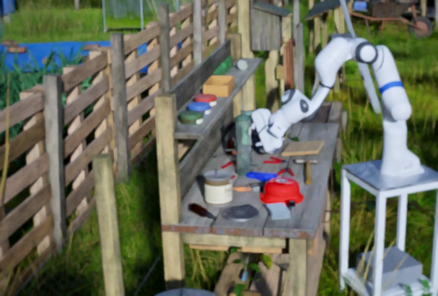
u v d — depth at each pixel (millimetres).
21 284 4032
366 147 6501
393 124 3741
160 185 3010
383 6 11387
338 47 3567
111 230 2670
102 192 2628
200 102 3241
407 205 4645
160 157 2977
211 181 3175
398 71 8836
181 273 3116
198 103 3226
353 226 4801
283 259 4137
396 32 12342
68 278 4408
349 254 4289
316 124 4336
